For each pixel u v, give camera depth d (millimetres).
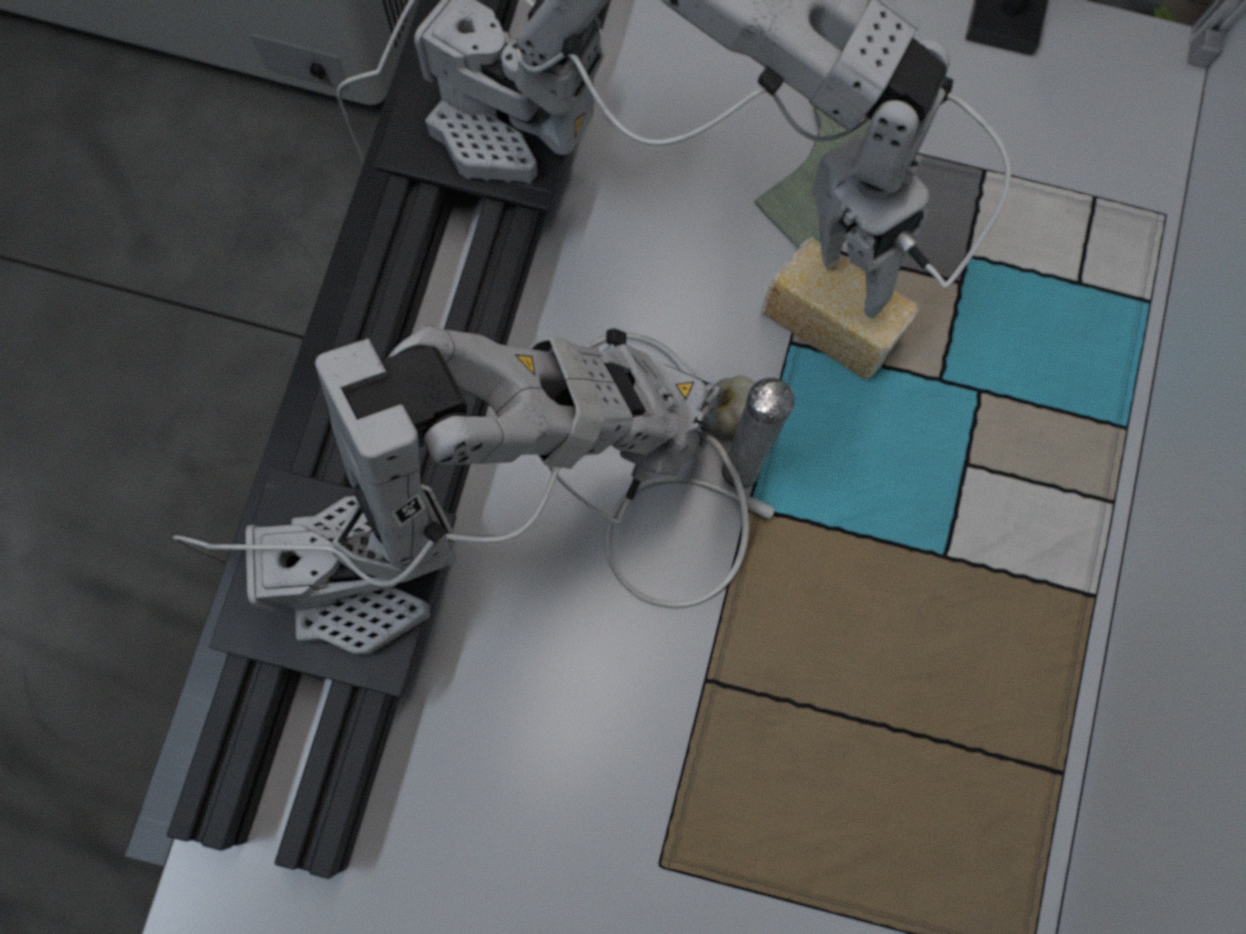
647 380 476
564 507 623
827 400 638
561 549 618
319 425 586
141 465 1358
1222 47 675
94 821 1275
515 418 365
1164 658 549
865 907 584
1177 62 690
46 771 1283
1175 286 652
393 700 584
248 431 1370
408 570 430
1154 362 650
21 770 1283
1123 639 599
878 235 501
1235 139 624
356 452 331
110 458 1359
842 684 607
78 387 1375
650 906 582
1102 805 573
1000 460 634
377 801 588
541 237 654
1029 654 613
